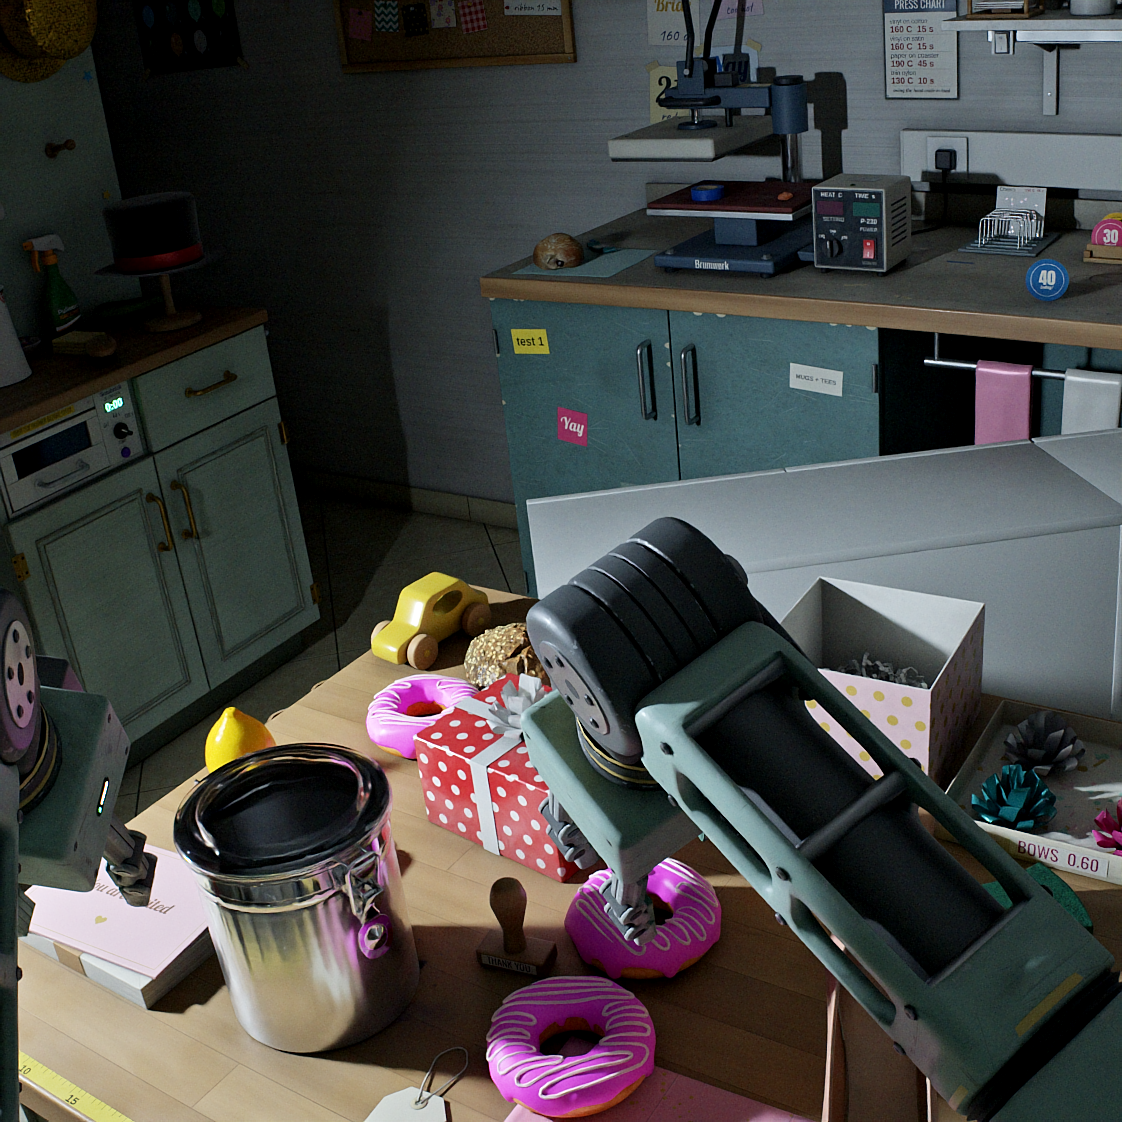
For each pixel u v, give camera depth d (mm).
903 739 983
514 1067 765
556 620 492
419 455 3858
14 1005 485
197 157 3845
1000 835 931
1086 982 394
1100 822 929
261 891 772
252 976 809
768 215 2391
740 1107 762
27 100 2698
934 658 1104
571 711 599
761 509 1828
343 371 3884
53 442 2488
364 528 3876
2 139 2667
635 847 574
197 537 2816
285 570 3054
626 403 2602
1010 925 409
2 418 2358
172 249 2679
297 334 3924
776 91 2593
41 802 575
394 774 1111
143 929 923
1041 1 2339
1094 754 1029
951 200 2689
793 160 2654
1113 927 858
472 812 1000
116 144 4014
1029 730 1009
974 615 1068
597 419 2657
